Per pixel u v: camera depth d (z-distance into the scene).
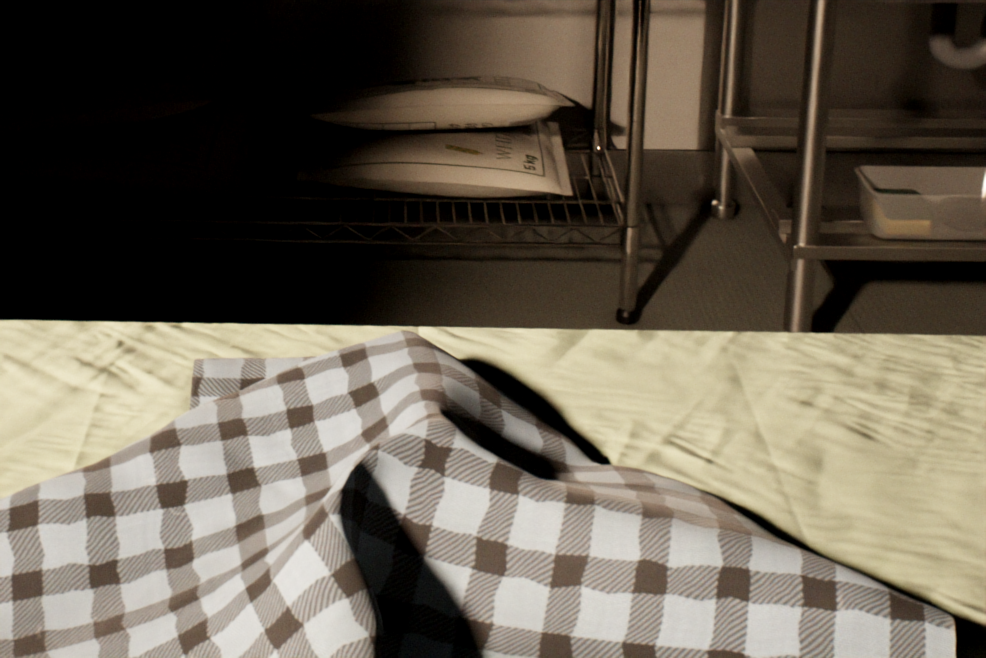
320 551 0.364
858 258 2.174
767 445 0.462
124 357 0.516
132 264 2.575
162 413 0.483
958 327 2.337
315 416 0.445
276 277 2.523
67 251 2.625
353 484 0.382
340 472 0.420
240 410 0.450
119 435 0.471
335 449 0.432
